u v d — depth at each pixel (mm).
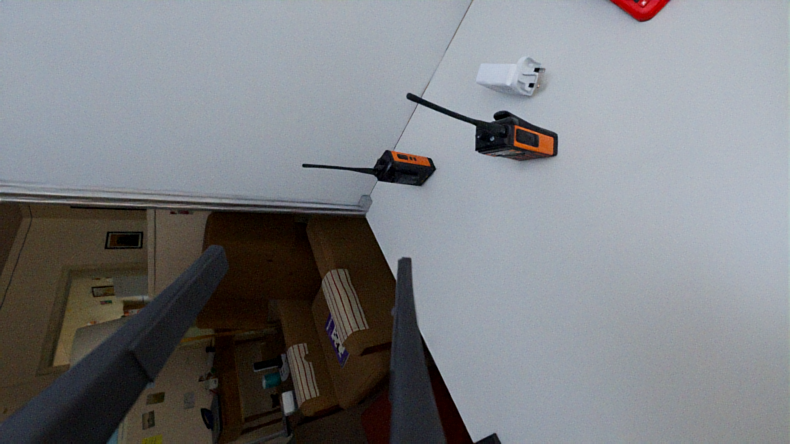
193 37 503
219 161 674
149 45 488
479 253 610
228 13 498
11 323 2988
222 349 3208
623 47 423
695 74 364
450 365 664
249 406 3350
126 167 607
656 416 386
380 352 1370
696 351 359
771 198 316
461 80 655
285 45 563
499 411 566
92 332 1653
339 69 632
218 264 114
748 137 329
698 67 362
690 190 366
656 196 391
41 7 415
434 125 718
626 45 420
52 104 493
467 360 628
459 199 653
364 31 598
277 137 686
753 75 327
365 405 2278
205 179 691
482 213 606
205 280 107
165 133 590
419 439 63
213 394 3288
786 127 309
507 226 561
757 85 325
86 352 1590
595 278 445
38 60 450
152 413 2973
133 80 512
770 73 318
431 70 715
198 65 533
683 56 373
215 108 593
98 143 558
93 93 504
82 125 529
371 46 624
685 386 366
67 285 3431
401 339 84
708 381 350
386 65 664
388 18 598
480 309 605
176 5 467
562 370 479
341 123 724
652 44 397
